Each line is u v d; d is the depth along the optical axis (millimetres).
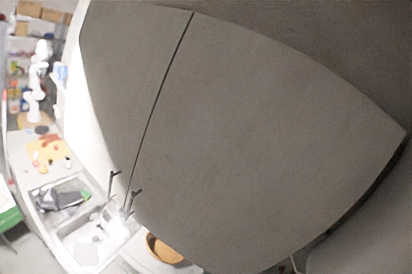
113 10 350
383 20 267
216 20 250
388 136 154
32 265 606
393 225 163
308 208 235
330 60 409
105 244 811
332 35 385
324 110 205
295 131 231
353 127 185
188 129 312
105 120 425
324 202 220
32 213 581
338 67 401
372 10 280
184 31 280
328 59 412
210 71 273
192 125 307
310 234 237
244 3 491
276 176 255
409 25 205
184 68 293
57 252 502
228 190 299
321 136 213
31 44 1712
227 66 259
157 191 384
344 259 239
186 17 271
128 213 405
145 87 340
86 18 411
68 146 1239
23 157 831
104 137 443
